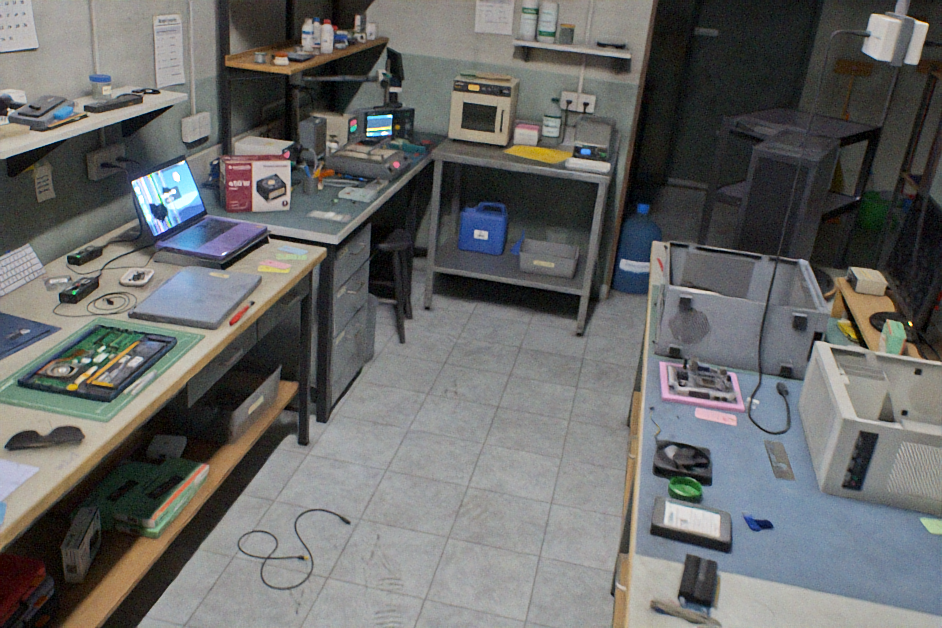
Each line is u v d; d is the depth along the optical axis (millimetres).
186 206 2928
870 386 2109
